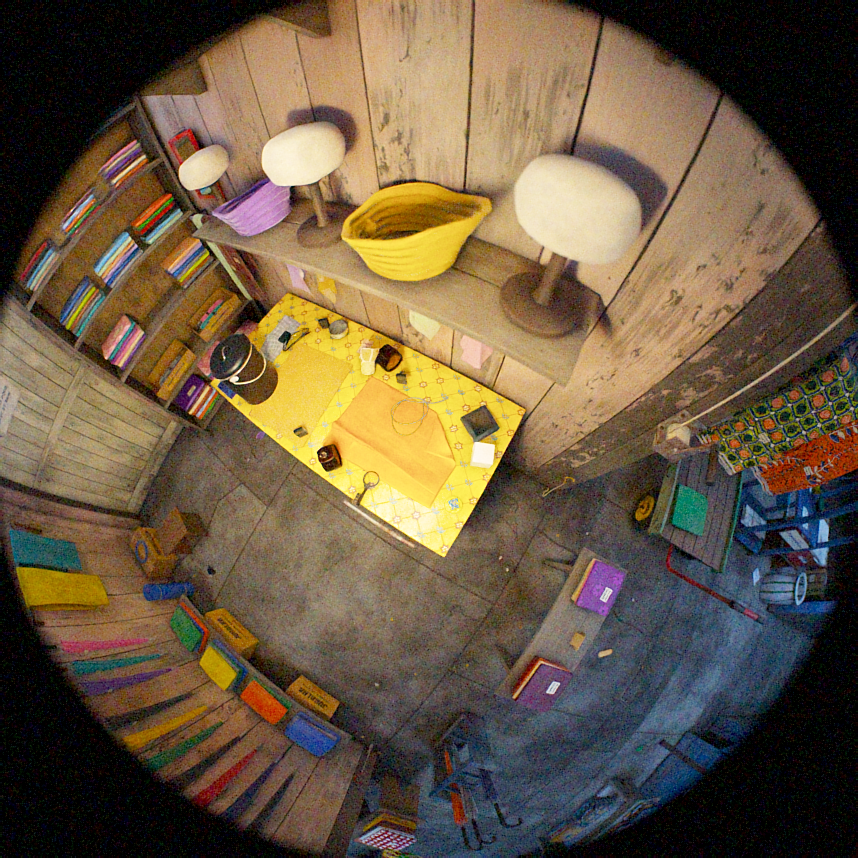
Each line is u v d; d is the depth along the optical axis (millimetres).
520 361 454
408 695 1269
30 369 487
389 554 1577
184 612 1077
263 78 272
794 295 179
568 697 1203
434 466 974
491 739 1123
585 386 766
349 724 1175
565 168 223
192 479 1722
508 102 256
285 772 610
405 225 543
